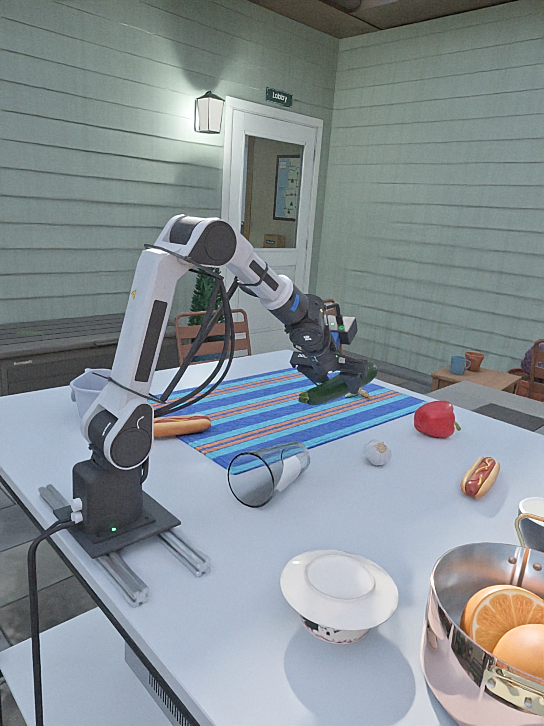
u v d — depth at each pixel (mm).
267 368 1596
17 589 1930
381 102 4513
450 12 3983
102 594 661
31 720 1218
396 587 628
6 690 1546
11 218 3232
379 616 579
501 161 3899
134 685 1317
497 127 3890
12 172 3182
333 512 857
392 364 4818
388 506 886
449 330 4377
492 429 1249
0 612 1822
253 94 4232
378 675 563
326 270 5196
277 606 647
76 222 3505
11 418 1123
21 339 2917
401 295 4640
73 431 1082
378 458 1005
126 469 712
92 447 714
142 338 685
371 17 4180
